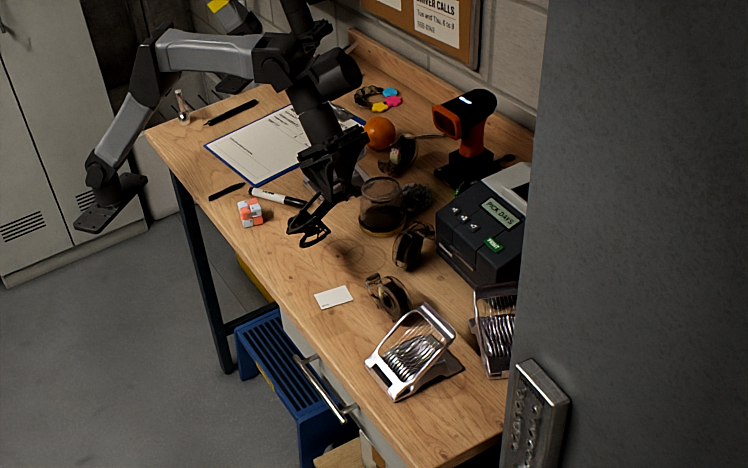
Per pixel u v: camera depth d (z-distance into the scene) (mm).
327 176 1258
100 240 2990
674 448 621
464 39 1525
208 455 2194
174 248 2940
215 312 2231
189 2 3106
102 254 2995
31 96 2537
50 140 2652
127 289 2809
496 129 1543
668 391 604
